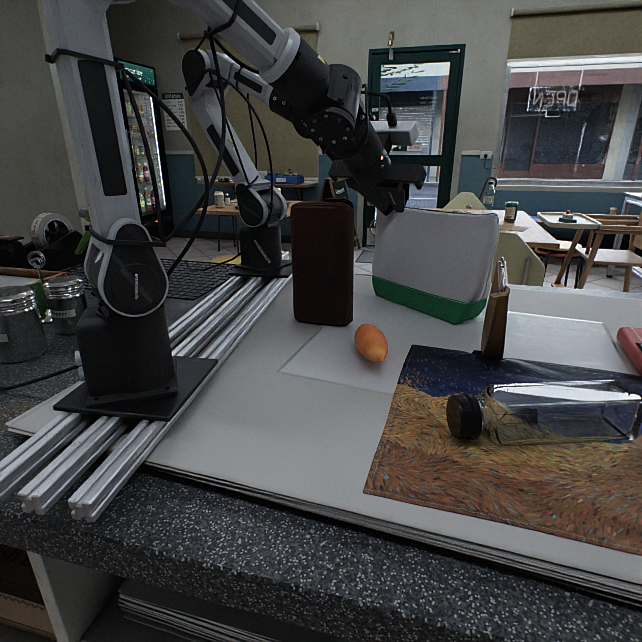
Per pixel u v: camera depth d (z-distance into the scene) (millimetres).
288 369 581
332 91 498
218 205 3197
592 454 419
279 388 536
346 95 509
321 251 674
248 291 823
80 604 505
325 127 524
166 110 397
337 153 582
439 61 4499
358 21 4557
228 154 885
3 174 4296
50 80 3813
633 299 837
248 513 377
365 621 307
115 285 408
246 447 432
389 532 345
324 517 373
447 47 4436
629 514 351
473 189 4845
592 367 583
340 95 496
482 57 4390
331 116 506
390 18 4474
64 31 347
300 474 397
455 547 330
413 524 344
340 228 654
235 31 430
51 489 356
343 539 352
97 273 424
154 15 5063
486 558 323
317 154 5128
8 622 611
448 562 332
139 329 446
